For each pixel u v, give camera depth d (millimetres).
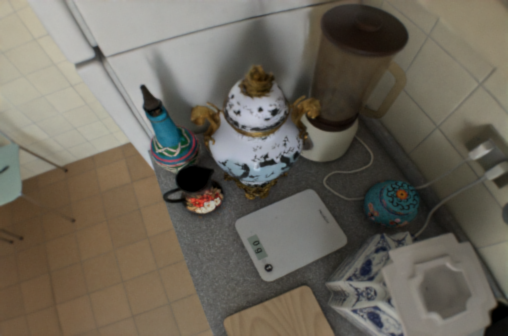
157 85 590
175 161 606
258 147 482
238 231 642
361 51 399
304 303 574
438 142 603
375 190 610
